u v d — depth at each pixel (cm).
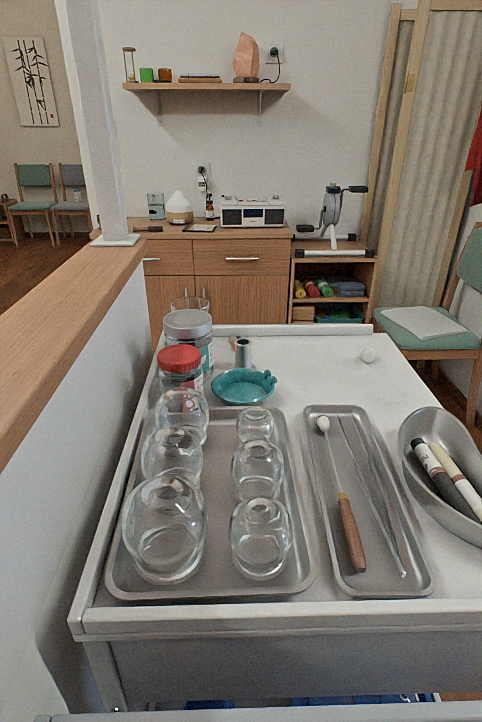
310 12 182.3
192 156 208.8
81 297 52.8
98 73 63.8
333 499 48.5
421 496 46.4
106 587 37.3
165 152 207.6
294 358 78.1
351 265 234.0
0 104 459.9
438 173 193.2
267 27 184.4
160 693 42.7
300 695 43.7
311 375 72.8
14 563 33.1
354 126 204.2
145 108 198.2
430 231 206.7
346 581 39.7
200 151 207.8
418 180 195.1
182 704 65.2
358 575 40.3
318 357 78.5
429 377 235.8
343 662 40.6
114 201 72.9
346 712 29.2
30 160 487.9
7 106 461.0
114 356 61.8
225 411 60.5
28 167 483.2
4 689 31.4
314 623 35.7
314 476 51.8
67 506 43.7
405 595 37.3
